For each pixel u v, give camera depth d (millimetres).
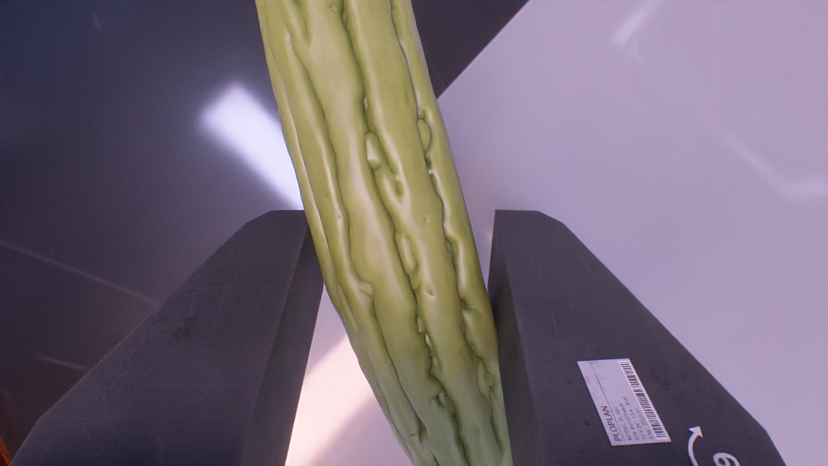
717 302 247
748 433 79
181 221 266
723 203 247
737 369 246
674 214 249
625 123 251
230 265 112
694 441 78
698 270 248
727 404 83
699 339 248
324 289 261
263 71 264
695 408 82
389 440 257
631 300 101
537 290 104
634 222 250
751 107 247
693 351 248
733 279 247
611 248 251
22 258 272
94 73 271
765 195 246
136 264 268
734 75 248
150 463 77
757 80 247
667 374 87
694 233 248
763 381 245
